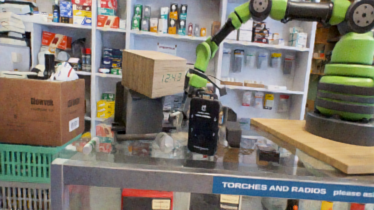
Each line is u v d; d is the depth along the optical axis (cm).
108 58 223.3
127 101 45.9
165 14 217.2
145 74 42.2
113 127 46.5
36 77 163.3
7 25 183.2
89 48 231.4
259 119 74.3
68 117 178.3
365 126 52.7
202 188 38.0
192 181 37.7
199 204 67.7
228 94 244.3
